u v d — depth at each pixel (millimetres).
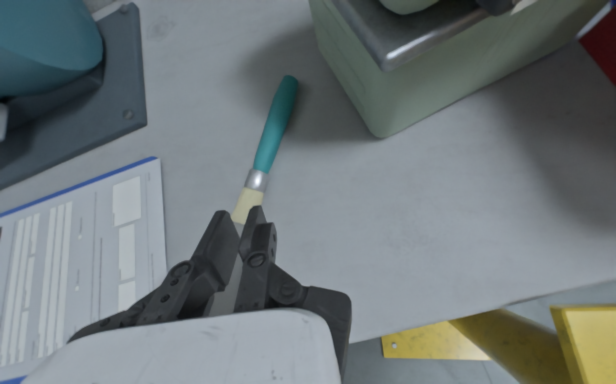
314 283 200
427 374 887
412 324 176
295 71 259
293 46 269
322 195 217
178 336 69
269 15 290
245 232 116
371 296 187
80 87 308
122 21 341
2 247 295
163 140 281
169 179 264
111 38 337
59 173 311
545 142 184
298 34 271
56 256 270
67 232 275
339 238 204
